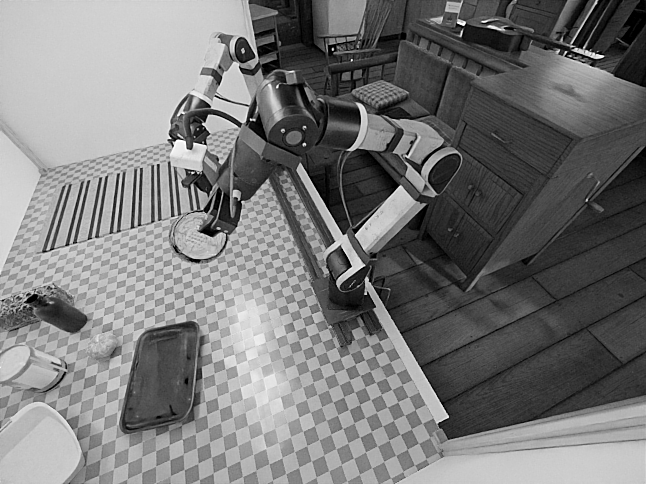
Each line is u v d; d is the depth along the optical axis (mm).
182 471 529
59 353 678
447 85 2066
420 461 527
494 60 1826
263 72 3174
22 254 878
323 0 3855
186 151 344
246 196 380
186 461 538
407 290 1726
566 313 1601
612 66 3738
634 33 4292
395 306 1661
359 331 688
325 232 862
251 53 759
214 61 711
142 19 949
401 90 2349
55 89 996
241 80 1193
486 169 1275
